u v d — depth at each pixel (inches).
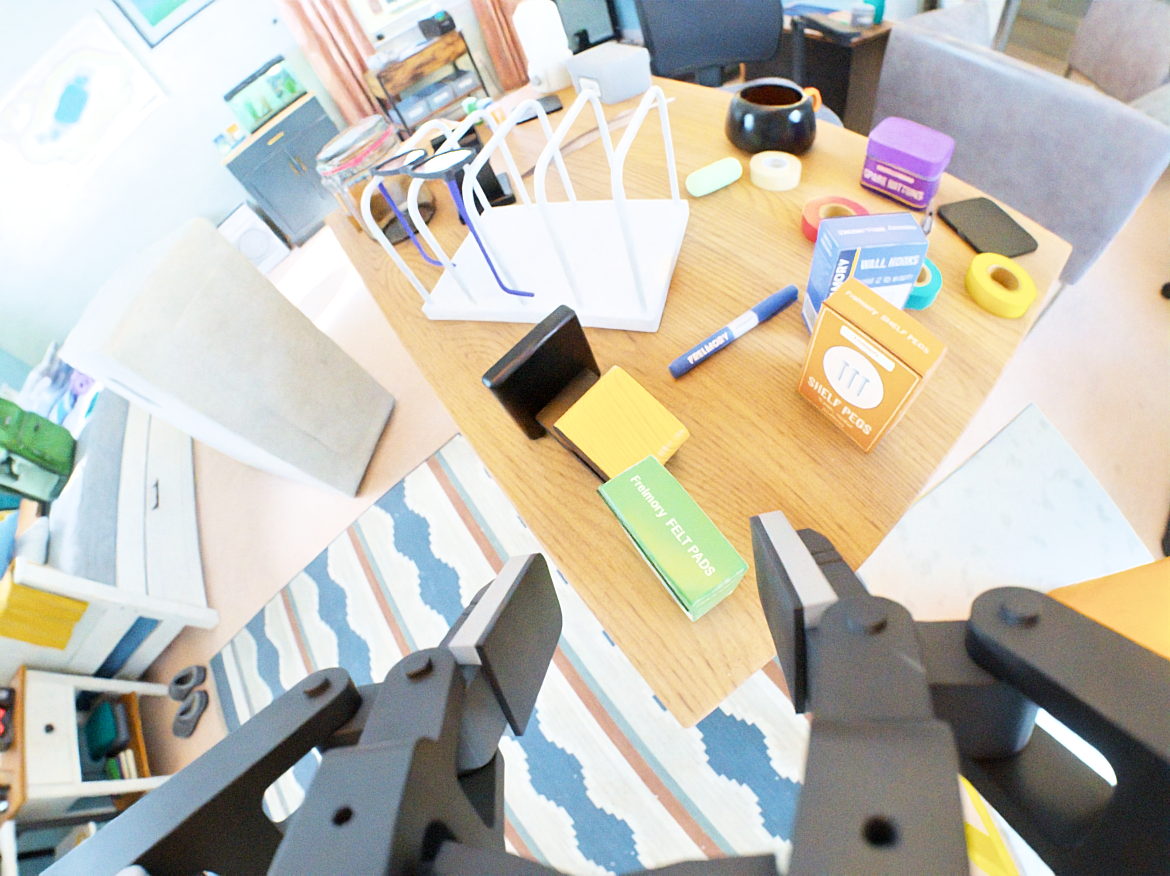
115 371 27.45
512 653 2.92
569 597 40.11
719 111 19.67
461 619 3.24
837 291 8.42
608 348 14.20
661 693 9.47
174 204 73.96
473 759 2.30
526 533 44.09
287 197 82.75
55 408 54.87
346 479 49.34
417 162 11.80
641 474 7.91
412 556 46.48
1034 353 35.65
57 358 56.57
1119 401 29.76
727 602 9.98
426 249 20.17
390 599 44.92
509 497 12.85
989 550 10.93
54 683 31.71
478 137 17.13
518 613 3.17
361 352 65.22
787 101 16.25
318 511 53.60
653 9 33.37
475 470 49.04
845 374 9.24
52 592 29.33
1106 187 18.28
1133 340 31.17
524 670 3.03
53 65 37.26
